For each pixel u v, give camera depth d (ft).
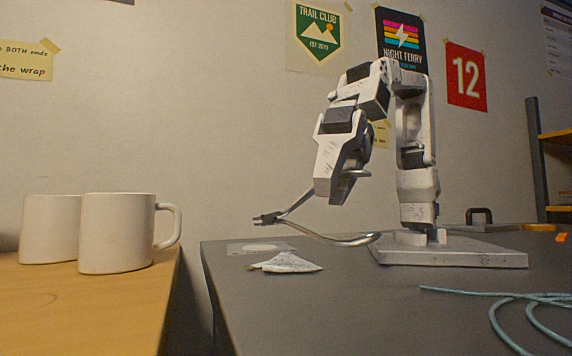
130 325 0.589
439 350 0.478
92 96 1.792
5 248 1.557
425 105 1.309
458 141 3.060
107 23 1.869
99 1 1.864
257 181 2.148
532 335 0.528
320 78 2.465
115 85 1.848
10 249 1.564
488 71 3.395
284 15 2.393
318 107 2.426
